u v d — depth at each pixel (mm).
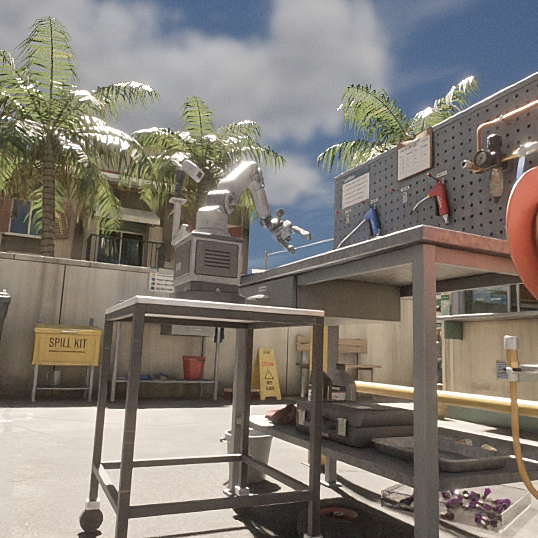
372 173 2260
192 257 1485
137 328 1227
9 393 5365
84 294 5827
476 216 1705
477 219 1700
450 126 1859
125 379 5500
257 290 2001
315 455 1390
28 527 1603
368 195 2266
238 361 2123
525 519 1880
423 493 1116
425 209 1931
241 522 1727
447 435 1694
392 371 7644
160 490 2077
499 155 1565
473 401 1770
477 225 1698
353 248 1420
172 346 6204
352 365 6809
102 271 5949
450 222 1808
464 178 1771
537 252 1125
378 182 2213
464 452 1413
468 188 1750
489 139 1595
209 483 2216
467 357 4877
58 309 5684
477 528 1759
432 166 1921
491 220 1648
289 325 1599
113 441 3108
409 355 7828
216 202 1650
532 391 4231
